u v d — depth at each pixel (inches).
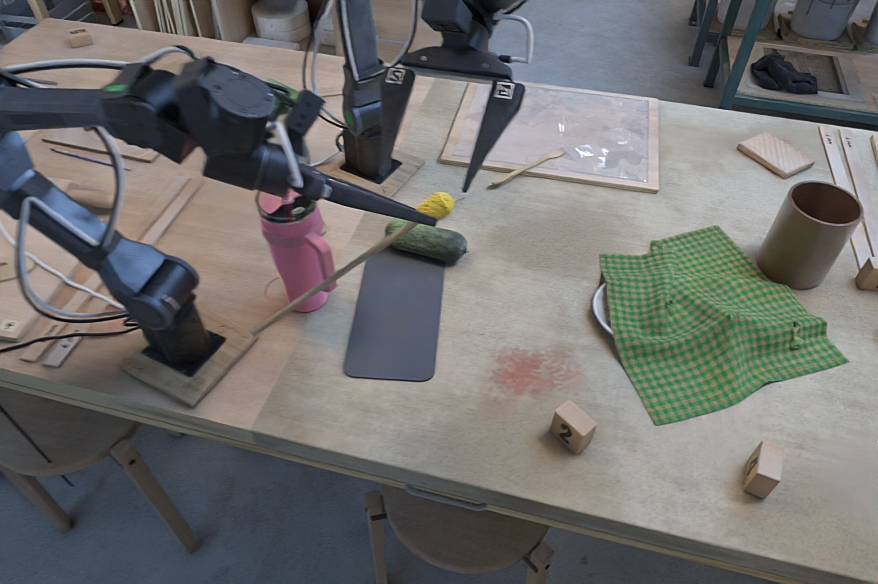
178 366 36.27
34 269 41.51
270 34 117.13
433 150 51.34
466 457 33.21
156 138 24.20
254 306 40.12
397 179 48.14
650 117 54.00
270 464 66.34
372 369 36.75
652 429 34.38
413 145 51.78
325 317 39.52
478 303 40.37
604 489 32.07
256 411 35.01
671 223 45.61
